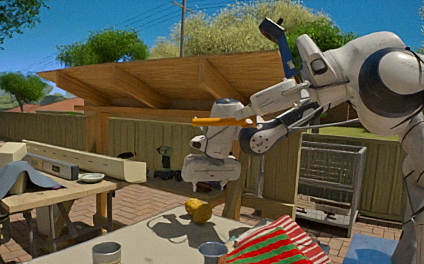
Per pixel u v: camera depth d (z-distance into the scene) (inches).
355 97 19.26
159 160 186.35
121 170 43.88
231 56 48.60
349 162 125.49
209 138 33.62
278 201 64.66
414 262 33.28
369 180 121.50
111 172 45.37
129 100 89.05
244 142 31.07
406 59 13.57
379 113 15.13
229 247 30.00
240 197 68.01
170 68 59.34
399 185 114.83
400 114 14.18
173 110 73.98
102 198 93.45
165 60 56.13
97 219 92.67
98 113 90.40
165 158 74.88
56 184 38.92
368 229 109.80
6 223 79.54
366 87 14.77
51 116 251.90
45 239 87.87
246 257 26.96
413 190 35.32
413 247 33.37
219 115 32.78
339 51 18.68
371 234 104.69
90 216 111.40
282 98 17.30
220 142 33.85
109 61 917.29
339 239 100.55
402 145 34.58
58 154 53.47
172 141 179.28
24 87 1243.39
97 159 46.81
